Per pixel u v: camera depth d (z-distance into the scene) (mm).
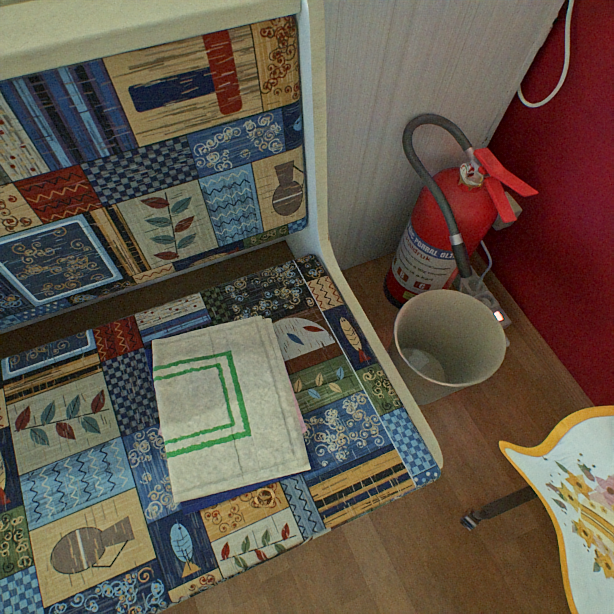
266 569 912
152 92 462
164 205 573
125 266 626
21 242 532
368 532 947
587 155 809
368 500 566
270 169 599
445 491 987
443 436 1041
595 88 748
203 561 529
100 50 410
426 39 657
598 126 769
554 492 569
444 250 906
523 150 939
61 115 444
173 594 515
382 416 613
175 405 583
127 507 550
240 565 531
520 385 1101
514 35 720
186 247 644
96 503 551
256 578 905
